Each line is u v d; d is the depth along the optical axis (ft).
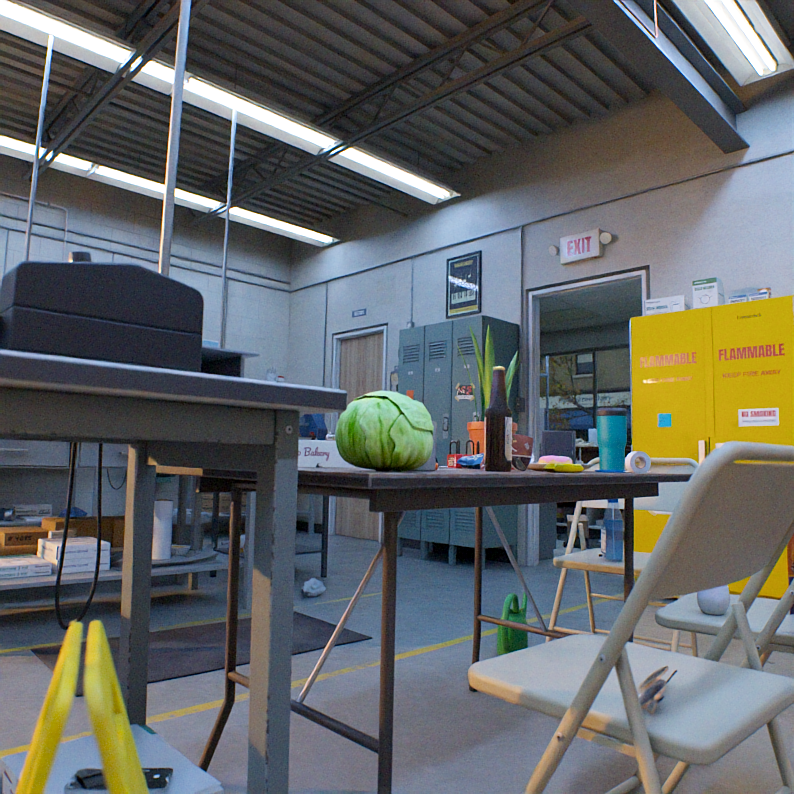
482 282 17.527
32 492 17.623
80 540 9.924
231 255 22.443
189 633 8.913
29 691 6.479
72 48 11.576
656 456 12.147
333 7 11.913
